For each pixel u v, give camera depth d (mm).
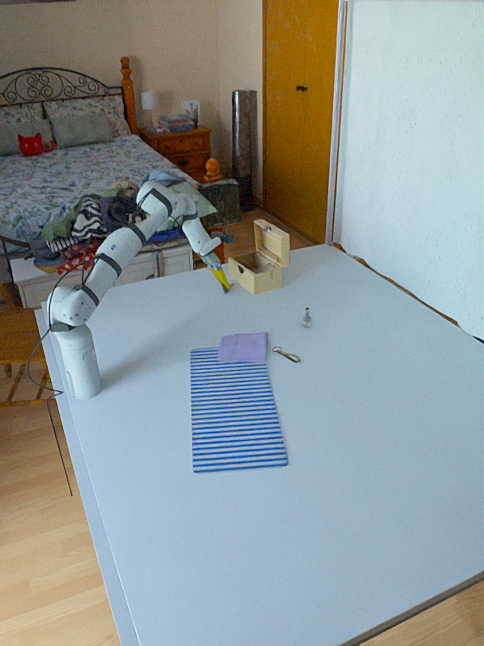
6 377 3004
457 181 1742
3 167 4221
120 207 3113
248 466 1333
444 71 1684
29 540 2082
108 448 1399
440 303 1952
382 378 1630
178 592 1051
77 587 1909
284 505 1230
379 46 1937
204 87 5514
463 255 1801
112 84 5147
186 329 1894
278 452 1372
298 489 1270
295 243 4540
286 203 4793
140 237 1542
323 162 4092
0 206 3396
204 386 1611
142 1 4911
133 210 3251
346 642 962
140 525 1190
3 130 4543
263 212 5204
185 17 5126
